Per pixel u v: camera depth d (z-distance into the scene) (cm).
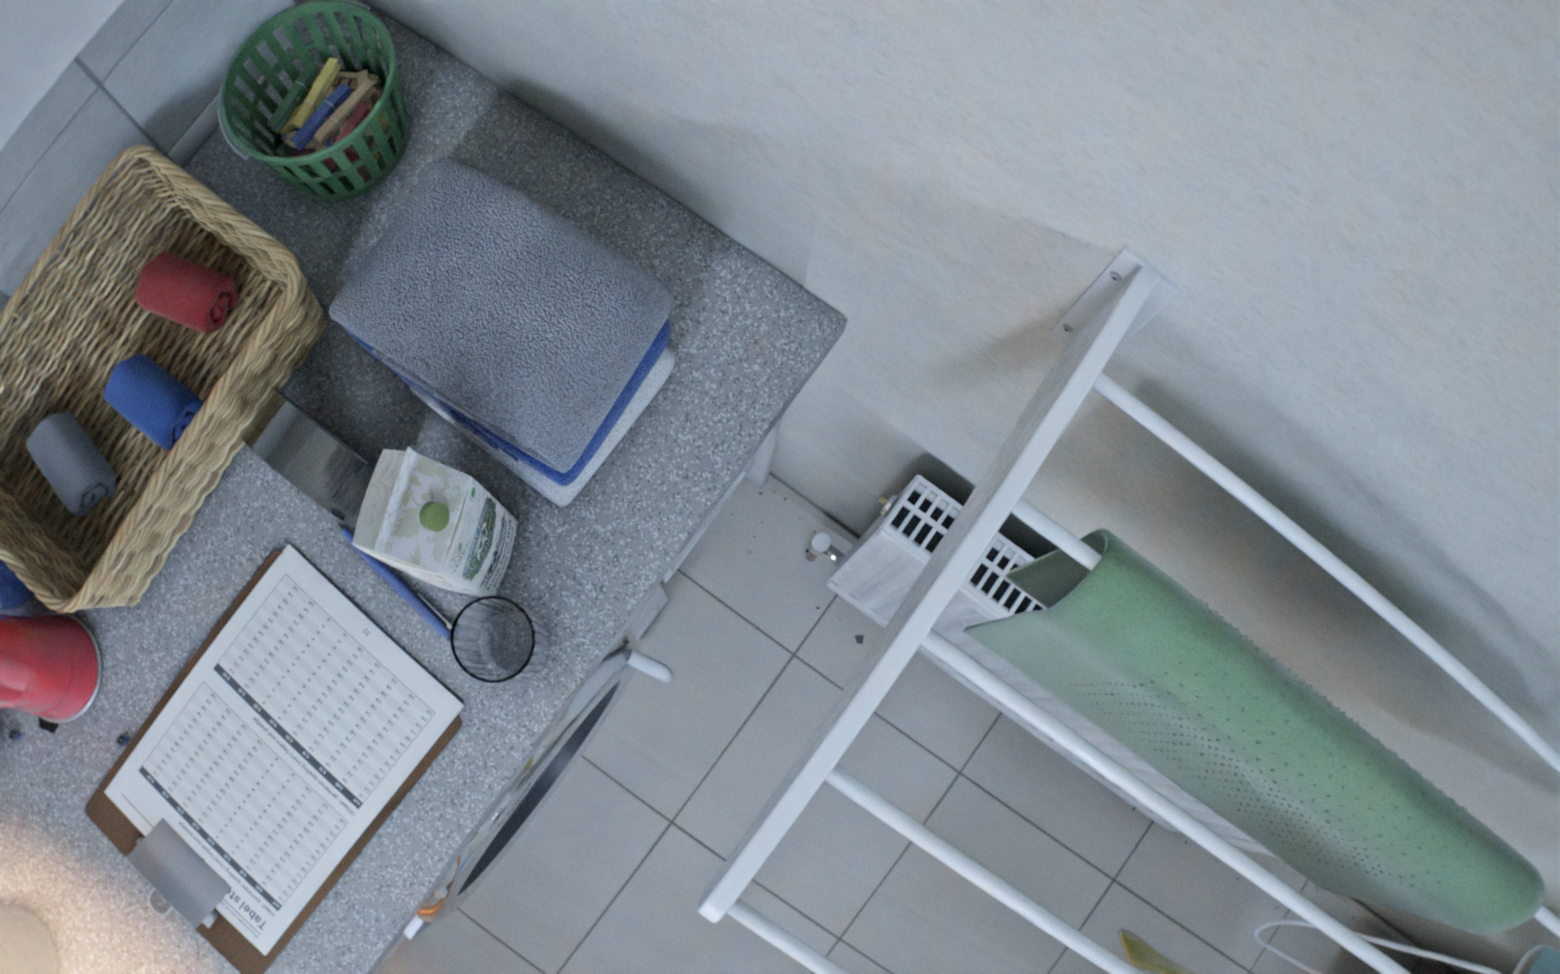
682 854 179.8
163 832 90.5
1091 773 167.9
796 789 55.9
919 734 184.2
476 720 94.1
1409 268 45.7
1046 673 78.2
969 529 59.0
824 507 181.0
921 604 57.7
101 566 82.6
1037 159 60.0
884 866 180.3
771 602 187.3
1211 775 72.6
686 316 100.6
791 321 100.7
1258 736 59.3
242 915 89.9
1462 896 57.8
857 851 180.6
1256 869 56.7
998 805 182.4
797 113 73.3
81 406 97.0
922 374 101.3
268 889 90.4
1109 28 46.6
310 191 98.9
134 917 89.7
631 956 176.6
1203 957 178.1
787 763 182.9
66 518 95.2
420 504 73.2
